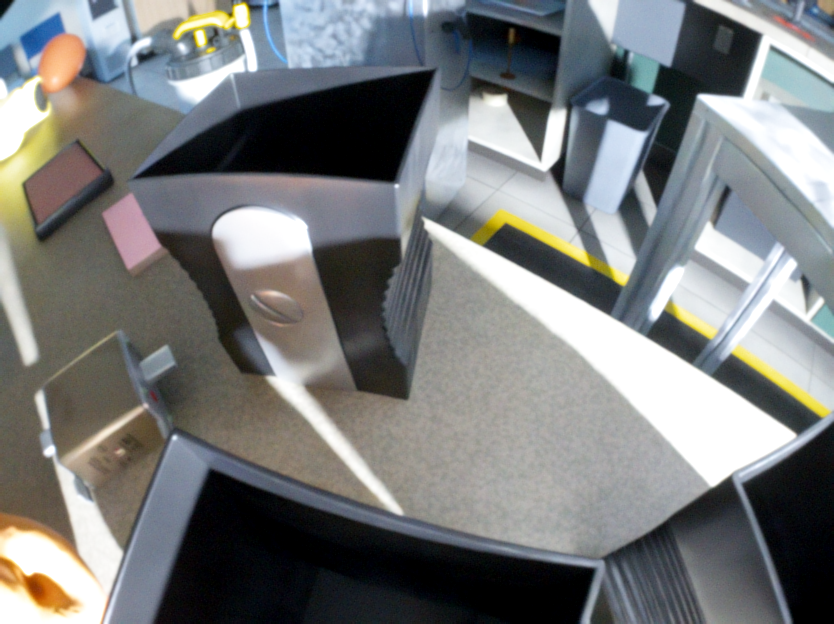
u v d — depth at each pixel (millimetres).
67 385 151
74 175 273
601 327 206
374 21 986
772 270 632
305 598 132
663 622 93
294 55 1161
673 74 1480
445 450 173
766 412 1128
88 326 205
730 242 1378
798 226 264
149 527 58
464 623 133
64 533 141
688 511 73
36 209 253
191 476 70
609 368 193
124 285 221
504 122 1738
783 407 1135
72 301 215
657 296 504
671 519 79
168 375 190
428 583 82
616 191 1503
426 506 161
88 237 247
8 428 166
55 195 260
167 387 186
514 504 161
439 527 58
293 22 1066
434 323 207
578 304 213
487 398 186
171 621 62
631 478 165
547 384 189
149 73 2638
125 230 237
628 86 1494
